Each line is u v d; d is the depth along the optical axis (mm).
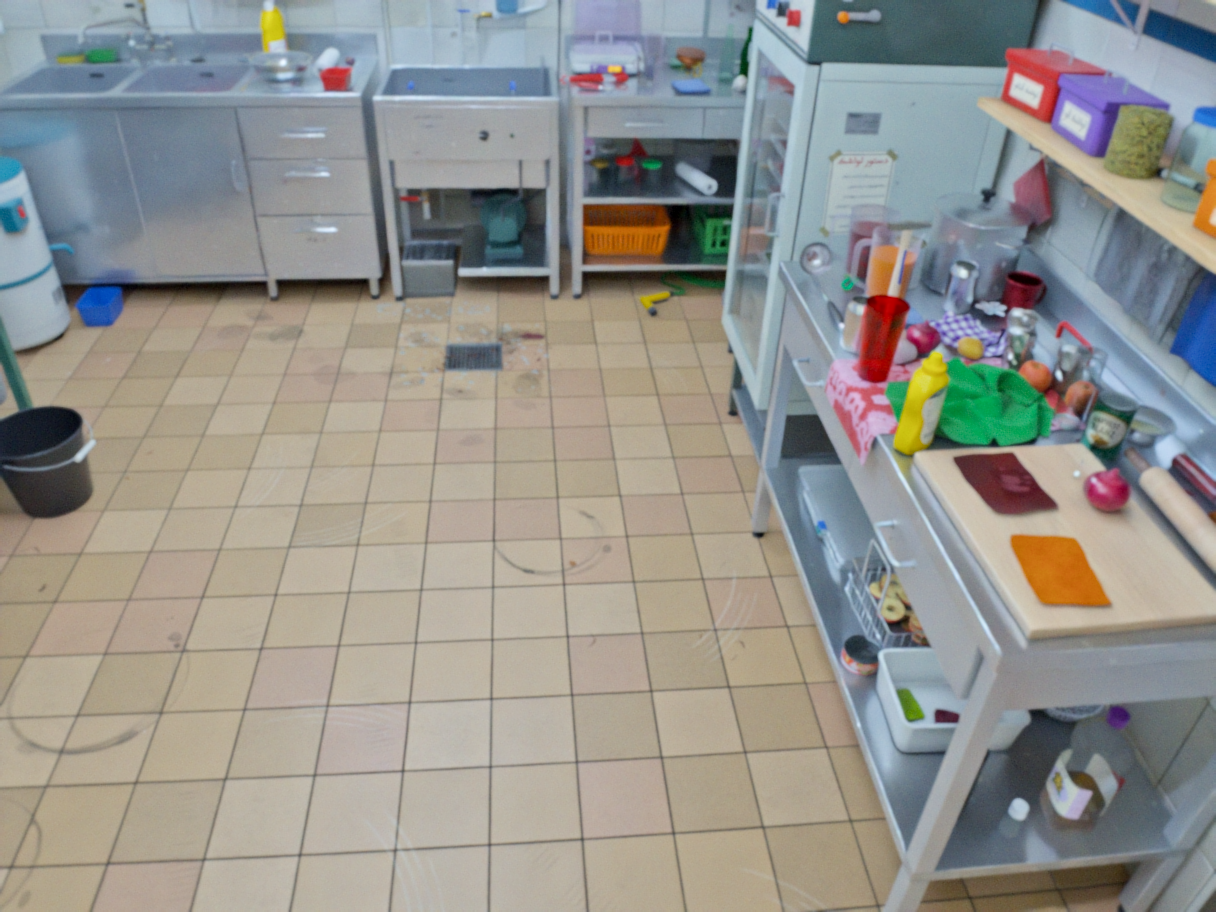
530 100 3617
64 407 2857
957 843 1743
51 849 1947
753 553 2805
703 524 2907
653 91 3691
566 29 4035
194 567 2668
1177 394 1782
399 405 3395
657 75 3902
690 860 1991
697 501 2999
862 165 2368
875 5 2146
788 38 2344
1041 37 2241
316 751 2180
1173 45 1779
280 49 3737
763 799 2119
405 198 3935
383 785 2113
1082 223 2106
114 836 1979
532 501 2971
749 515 2951
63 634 2440
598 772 2163
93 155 3558
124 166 3595
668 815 2078
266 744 2190
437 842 2003
